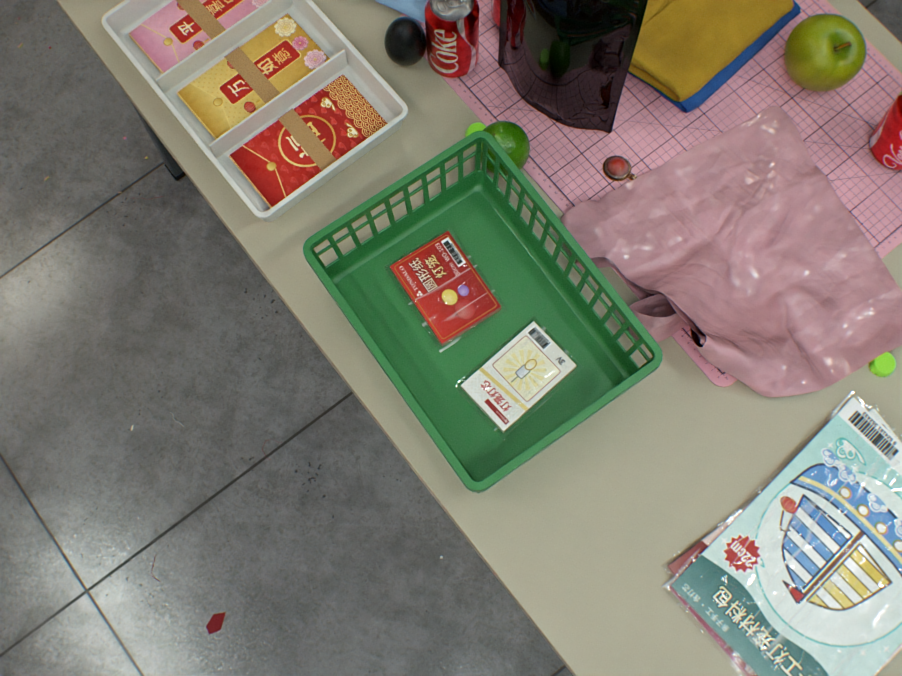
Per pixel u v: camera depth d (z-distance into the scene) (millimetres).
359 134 1327
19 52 2273
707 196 1289
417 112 1344
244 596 1911
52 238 2135
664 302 1226
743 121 1328
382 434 1996
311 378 2033
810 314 1239
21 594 1919
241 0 1392
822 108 1331
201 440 2001
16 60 2267
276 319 2071
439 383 1234
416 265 1265
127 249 2123
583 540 1177
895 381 1223
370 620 1893
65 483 1981
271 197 1304
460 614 1893
